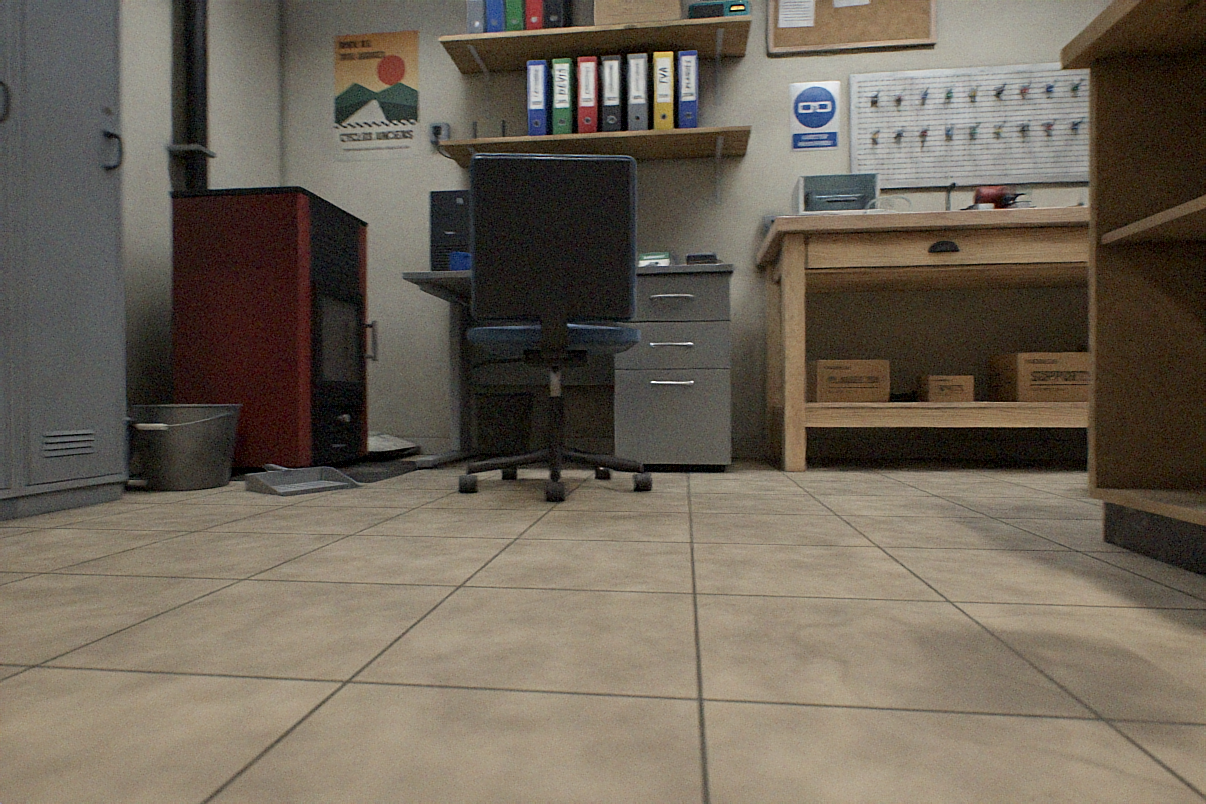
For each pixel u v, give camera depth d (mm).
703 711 585
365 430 2775
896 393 2988
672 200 3098
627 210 1757
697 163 3083
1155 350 1240
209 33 2815
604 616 840
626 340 1837
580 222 1754
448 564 1104
